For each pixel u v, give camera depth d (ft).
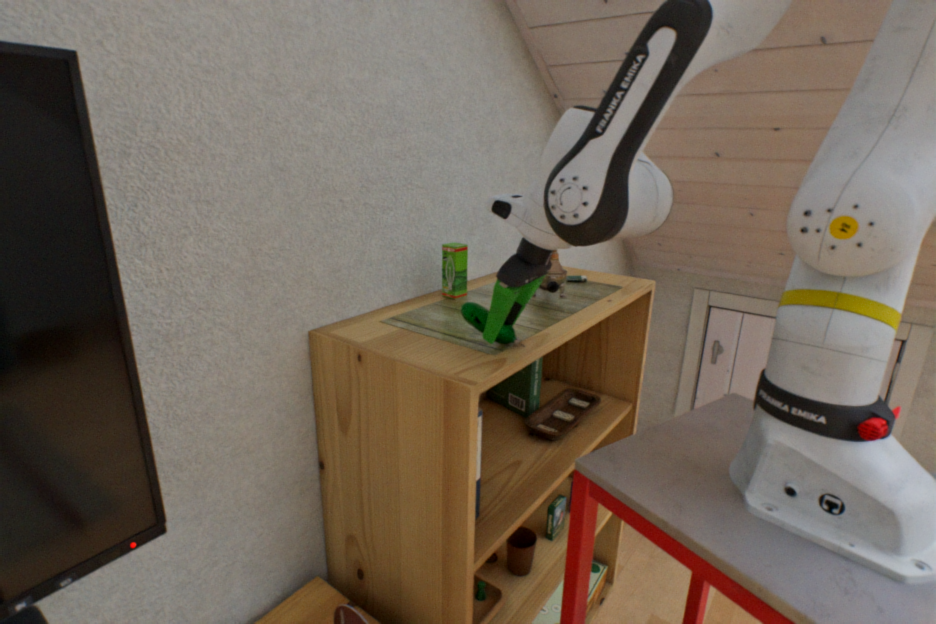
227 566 2.763
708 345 6.597
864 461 1.778
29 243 1.636
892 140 1.497
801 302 1.891
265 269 2.594
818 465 1.836
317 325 2.924
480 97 3.680
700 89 3.784
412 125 3.205
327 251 2.877
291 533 3.076
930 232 4.266
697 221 5.448
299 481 3.046
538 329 2.950
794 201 1.634
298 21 2.473
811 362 1.825
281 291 2.693
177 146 2.156
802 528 1.845
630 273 6.956
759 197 4.686
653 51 1.657
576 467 2.282
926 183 1.462
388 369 2.536
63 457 1.829
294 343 2.823
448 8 3.253
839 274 1.570
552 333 2.900
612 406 4.322
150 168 2.092
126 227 2.065
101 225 1.776
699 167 4.613
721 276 6.293
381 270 3.239
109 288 1.839
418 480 2.598
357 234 3.026
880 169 1.467
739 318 6.304
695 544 1.821
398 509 2.755
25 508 1.768
